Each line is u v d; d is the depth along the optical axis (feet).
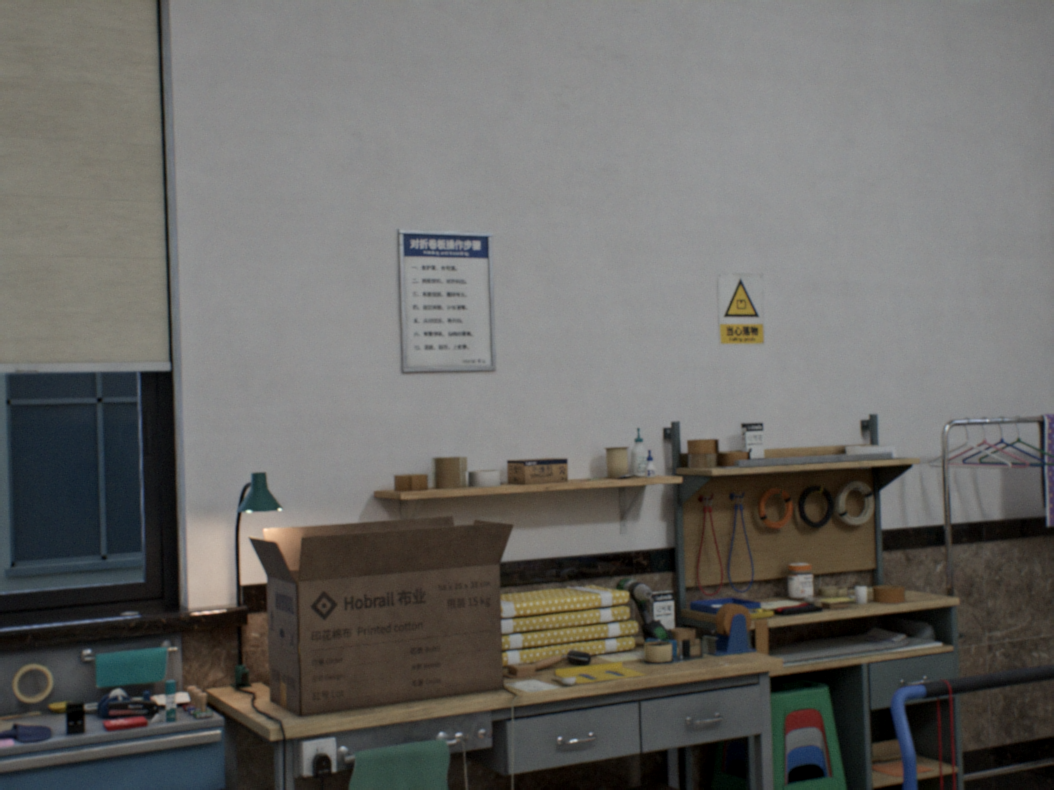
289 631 12.185
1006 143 18.546
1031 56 18.781
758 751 14.059
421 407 14.625
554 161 15.415
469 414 14.878
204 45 13.655
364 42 14.418
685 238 16.190
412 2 14.674
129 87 13.436
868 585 17.245
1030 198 18.727
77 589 13.360
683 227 16.181
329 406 14.162
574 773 15.298
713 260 16.365
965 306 18.161
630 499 15.777
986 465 17.077
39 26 13.077
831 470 16.917
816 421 17.013
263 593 13.709
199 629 13.246
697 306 16.248
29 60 13.030
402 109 14.596
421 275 14.629
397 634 12.415
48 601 13.238
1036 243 18.762
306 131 14.111
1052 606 18.666
